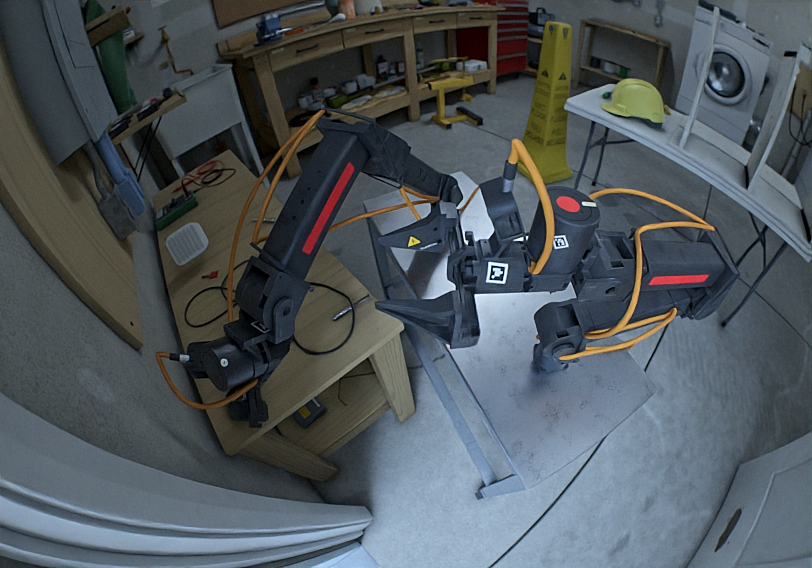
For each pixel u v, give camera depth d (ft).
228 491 0.849
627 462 2.600
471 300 1.025
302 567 1.255
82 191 1.312
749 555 0.884
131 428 0.903
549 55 4.168
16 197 0.581
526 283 1.098
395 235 1.195
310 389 1.713
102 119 1.298
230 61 5.520
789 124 4.041
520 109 8.222
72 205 1.121
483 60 8.961
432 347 3.816
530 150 5.657
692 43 4.438
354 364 1.831
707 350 3.196
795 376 2.419
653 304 1.257
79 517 0.254
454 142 6.976
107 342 1.084
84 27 1.110
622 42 7.866
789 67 1.051
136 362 1.281
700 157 2.623
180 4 3.852
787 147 4.629
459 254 1.056
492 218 0.849
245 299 1.160
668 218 4.935
